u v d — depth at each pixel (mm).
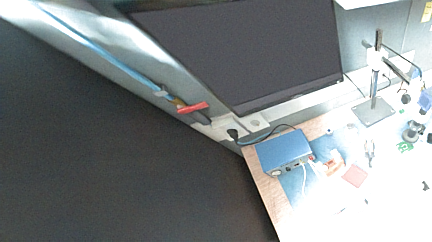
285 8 396
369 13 609
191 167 429
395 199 693
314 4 423
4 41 239
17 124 205
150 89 424
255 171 691
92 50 331
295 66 518
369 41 704
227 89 456
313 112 834
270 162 630
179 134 461
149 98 435
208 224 374
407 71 970
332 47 542
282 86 544
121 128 321
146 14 291
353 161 760
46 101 243
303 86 591
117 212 242
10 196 172
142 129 363
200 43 357
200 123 525
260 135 748
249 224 511
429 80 1134
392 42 784
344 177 692
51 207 191
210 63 393
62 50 313
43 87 249
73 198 211
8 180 176
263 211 639
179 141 445
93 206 223
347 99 912
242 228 471
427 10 758
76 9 260
